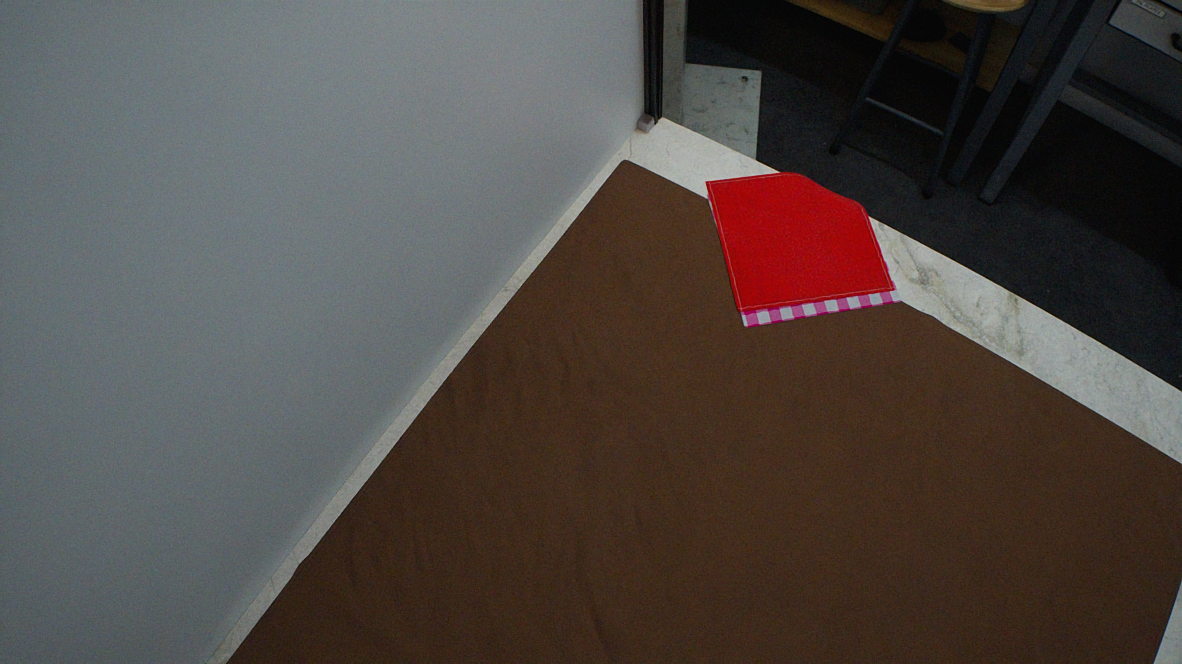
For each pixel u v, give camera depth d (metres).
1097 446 0.772
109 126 0.362
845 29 2.150
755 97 2.016
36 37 0.298
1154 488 0.742
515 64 0.686
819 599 0.726
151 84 0.373
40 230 0.354
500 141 0.737
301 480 0.732
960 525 0.747
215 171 0.448
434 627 0.737
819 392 0.828
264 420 0.629
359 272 0.647
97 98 0.347
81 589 0.508
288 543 0.769
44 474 0.430
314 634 0.738
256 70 0.434
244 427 0.608
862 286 0.884
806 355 0.850
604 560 0.760
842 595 0.725
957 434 0.793
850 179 1.882
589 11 0.747
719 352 0.859
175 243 0.448
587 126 0.888
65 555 0.478
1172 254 1.707
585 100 0.847
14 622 0.453
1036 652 0.678
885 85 2.033
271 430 0.645
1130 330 1.633
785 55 2.106
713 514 0.774
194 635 0.684
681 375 0.849
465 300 0.851
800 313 0.874
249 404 0.600
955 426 0.798
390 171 0.611
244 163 0.467
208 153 0.436
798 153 1.931
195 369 0.521
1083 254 1.739
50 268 0.371
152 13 0.349
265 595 0.760
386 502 0.802
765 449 0.802
